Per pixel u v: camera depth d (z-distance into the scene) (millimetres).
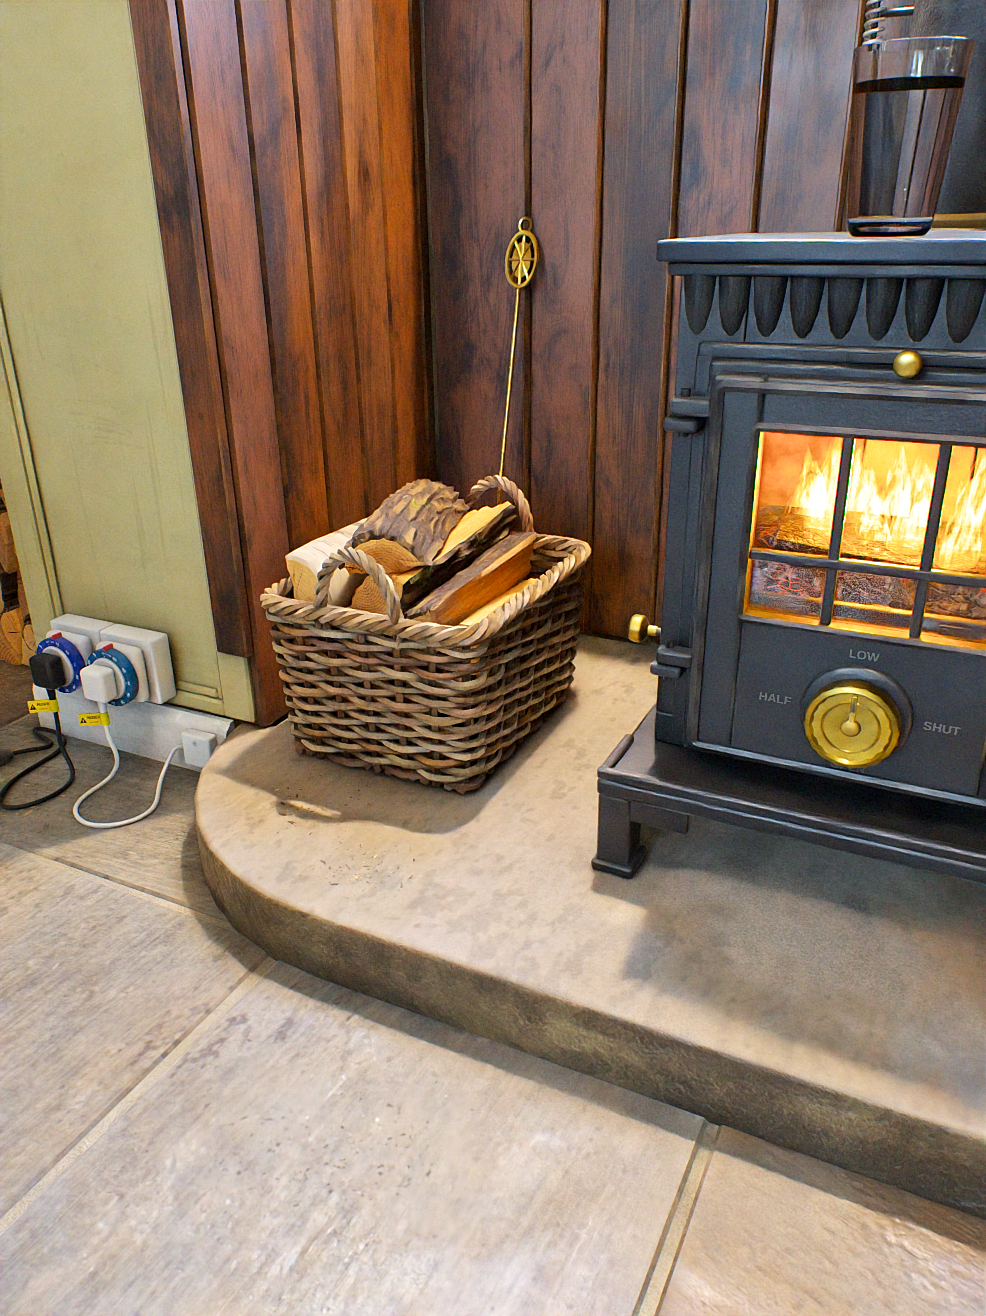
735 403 759
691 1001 775
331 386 1203
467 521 1173
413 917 874
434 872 934
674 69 1138
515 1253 663
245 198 1019
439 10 1230
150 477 1145
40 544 1262
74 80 993
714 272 767
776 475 1025
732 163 1147
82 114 1003
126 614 1249
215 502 1080
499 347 1358
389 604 979
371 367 1272
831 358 751
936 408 699
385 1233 678
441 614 1014
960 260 678
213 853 973
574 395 1335
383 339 1286
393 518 1058
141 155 990
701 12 1106
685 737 915
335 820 1017
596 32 1161
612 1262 656
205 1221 688
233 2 960
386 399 1316
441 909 884
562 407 1349
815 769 835
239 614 1125
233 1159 733
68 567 1265
